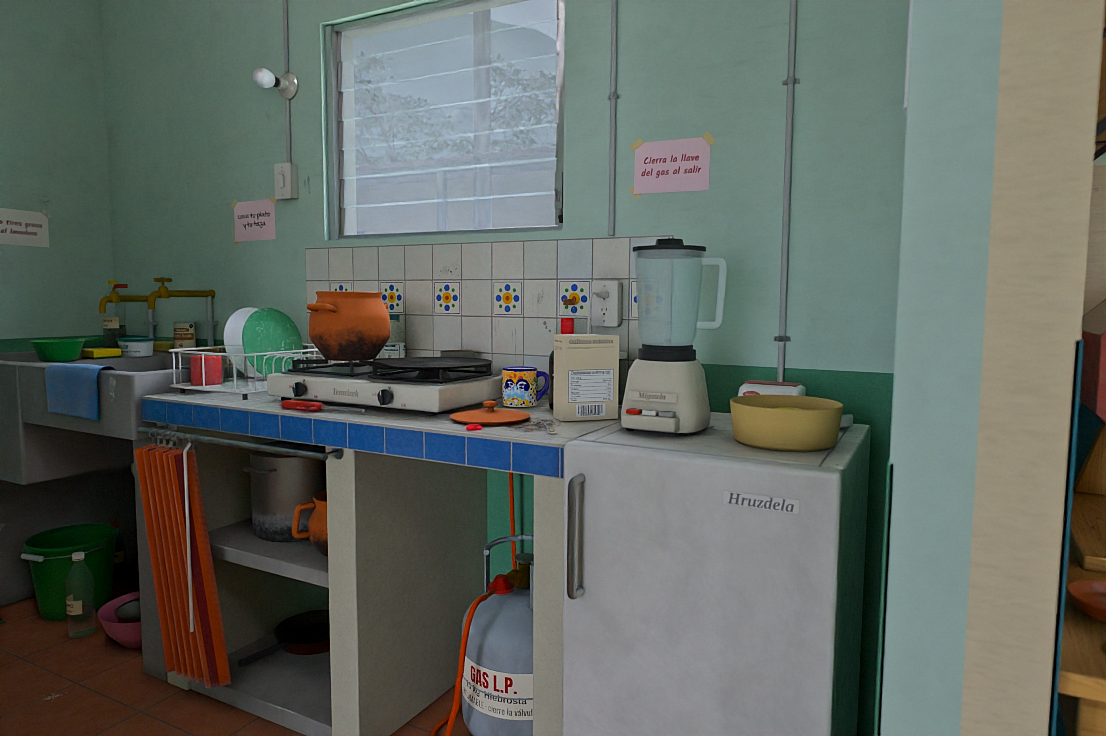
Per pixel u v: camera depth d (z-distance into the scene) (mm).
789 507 1141
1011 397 678
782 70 1699
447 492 2007
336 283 2402
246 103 2551
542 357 2053
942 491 711
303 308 2495
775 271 1741
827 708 1139
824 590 1126
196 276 2749
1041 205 656
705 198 1808
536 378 1829
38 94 2720
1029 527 679
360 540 1711
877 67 1604
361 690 1739
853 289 1662
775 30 1699
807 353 1720
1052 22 642
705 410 1438
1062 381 658
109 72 2907
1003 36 660
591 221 1959
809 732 1154
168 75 2738
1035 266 662
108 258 2976
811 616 1139
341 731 1764
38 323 2757
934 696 729
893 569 738
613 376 1633
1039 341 664
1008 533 688
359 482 1698
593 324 1926
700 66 1789
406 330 2278
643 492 1258
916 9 691
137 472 2079
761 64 1720
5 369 2265
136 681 2095
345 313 1863
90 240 2910
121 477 2946
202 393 2034
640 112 1871
